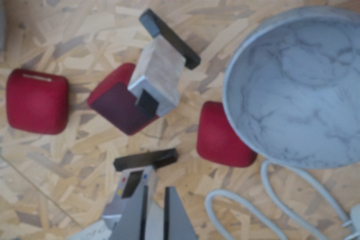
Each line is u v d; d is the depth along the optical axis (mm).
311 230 632
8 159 650
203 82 560
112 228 545
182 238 240
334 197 611
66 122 592
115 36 548
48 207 681
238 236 661
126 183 567
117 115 556
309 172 599
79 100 593
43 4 541
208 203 633
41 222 696
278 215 636
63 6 539
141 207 263
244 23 522
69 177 651
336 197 611
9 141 636
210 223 657
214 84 560
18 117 574
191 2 518
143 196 276
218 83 558
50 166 647
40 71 581
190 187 633
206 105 560
